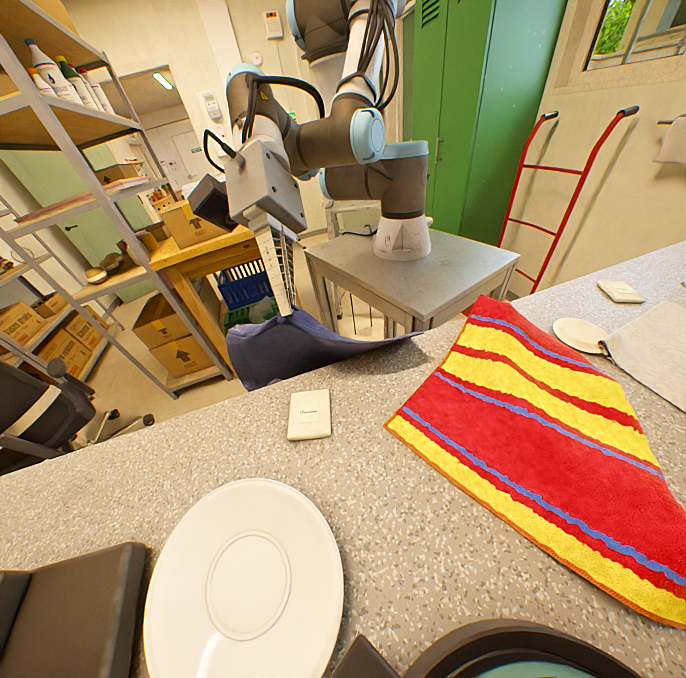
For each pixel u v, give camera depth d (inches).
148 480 8.74
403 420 9.03
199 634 5.10
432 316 14.17
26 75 19.55
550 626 4.50
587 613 4.49
